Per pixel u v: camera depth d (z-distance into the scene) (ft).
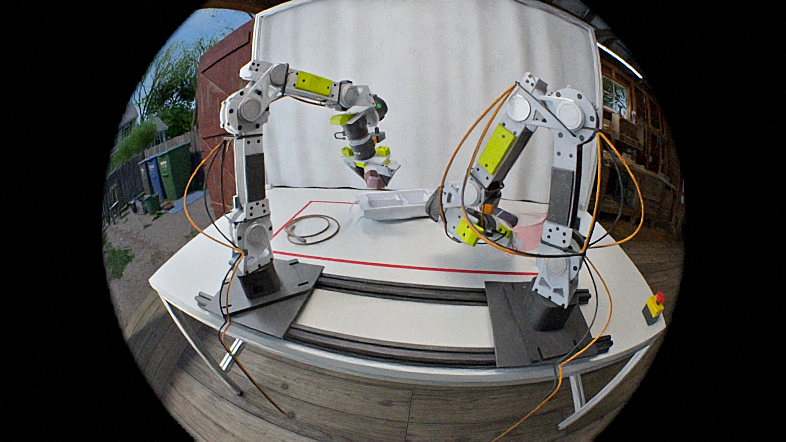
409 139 3.367
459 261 2.180
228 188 7.330
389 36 2.724
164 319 3.792
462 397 3.163
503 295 1.602
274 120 3.560
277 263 1.930
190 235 7.533
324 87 1.454
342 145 3.639
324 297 1.775
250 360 3.568
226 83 5.434
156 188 11.228
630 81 6.298
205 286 1.744
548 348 1.117
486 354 1.226
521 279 1.916
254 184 1.299
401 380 1.370
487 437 2.431
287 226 2.746
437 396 3.224
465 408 2.973
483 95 2.925
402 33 2.666
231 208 7.610
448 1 2.323
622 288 1.604
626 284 1.637
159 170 10.704
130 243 6.607
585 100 0.758
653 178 6.854
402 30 2.642
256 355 3.697
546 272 1.177
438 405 3.073
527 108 0.994
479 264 2.131
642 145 7.300
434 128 3.258
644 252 6.122
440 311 1.660
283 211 3.136
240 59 4.885
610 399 2.098
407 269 2.091
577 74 2.427
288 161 3.825
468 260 2.190
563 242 1.057
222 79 5.429
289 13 2.593
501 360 1.138
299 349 1.341
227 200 7.671
